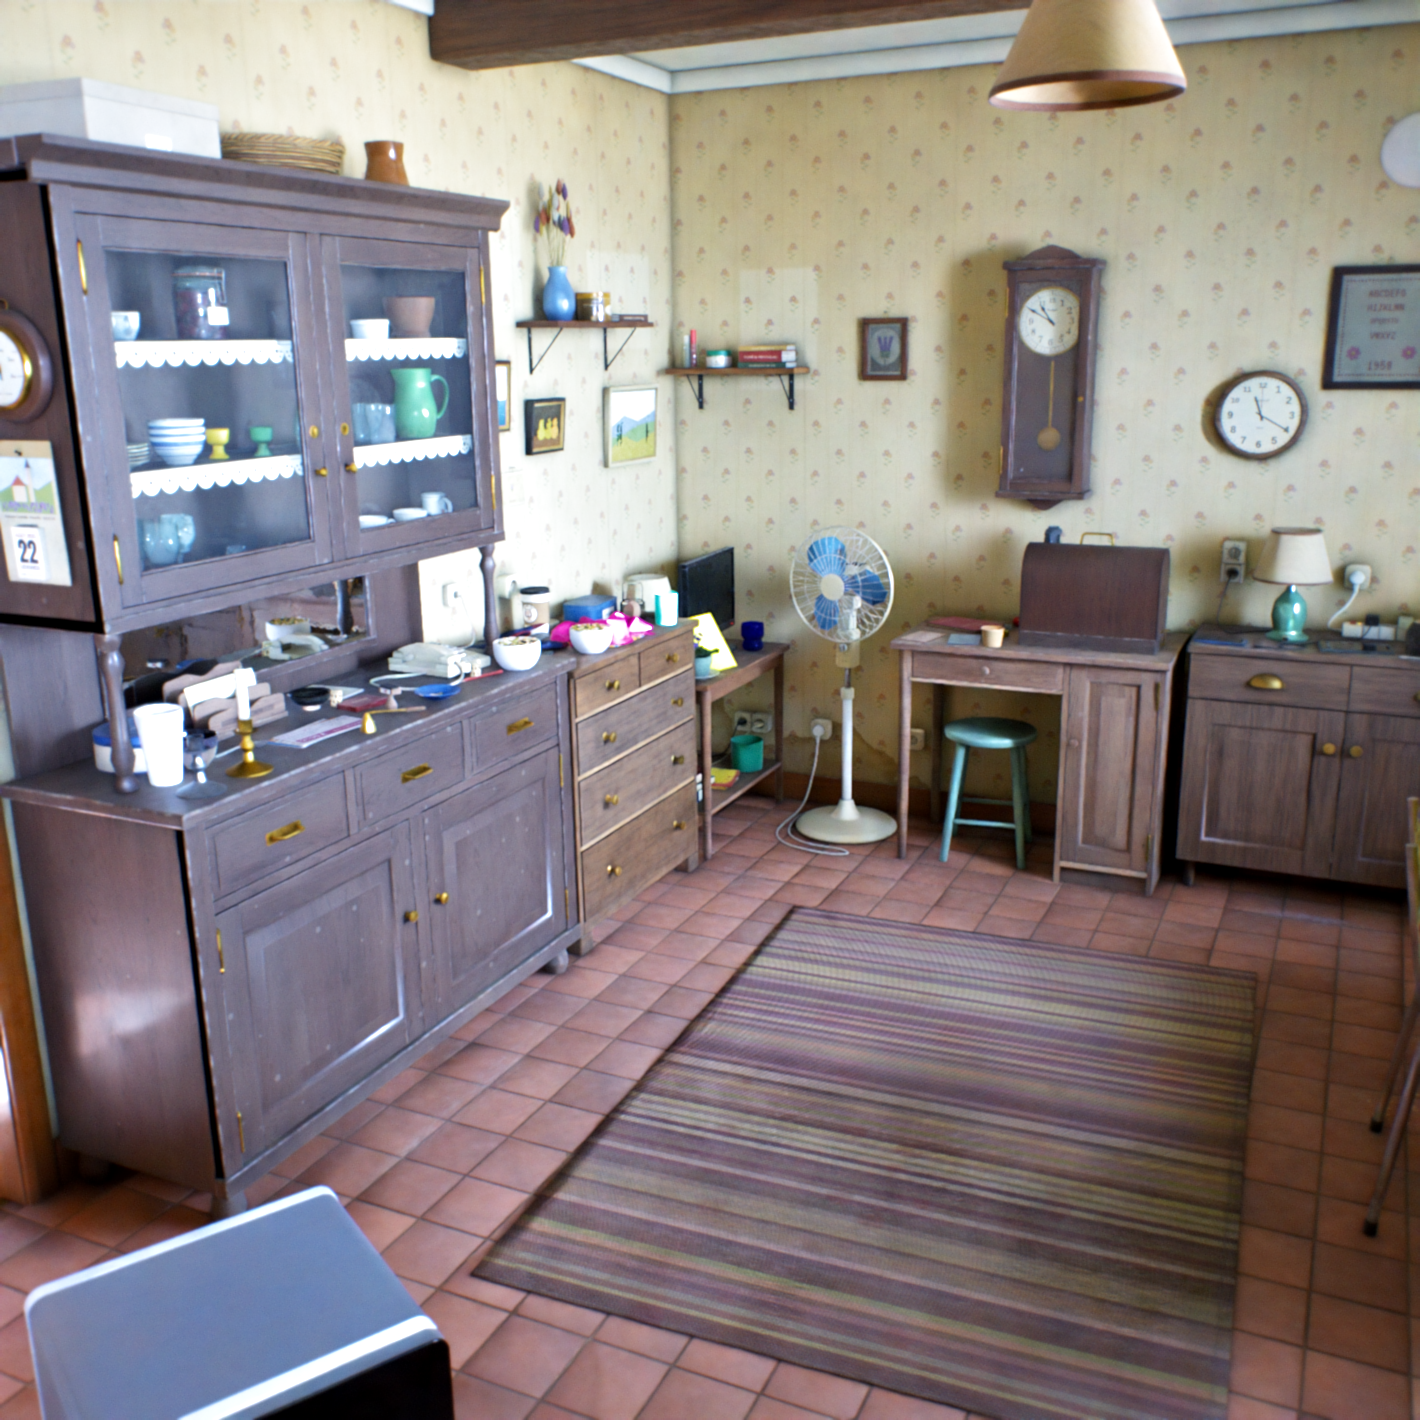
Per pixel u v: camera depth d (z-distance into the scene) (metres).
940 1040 3.512
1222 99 4.201
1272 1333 2.478
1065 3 2.319
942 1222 2.792
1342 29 4.028
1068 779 4.428
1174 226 4.339
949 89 4.527
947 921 4.241
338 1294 1.901
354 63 3.465
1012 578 4.818
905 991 3.778
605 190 4.610
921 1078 3.334
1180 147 4.280
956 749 4.654
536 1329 2.516
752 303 4.985
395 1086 3.346
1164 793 4.464
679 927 4.228
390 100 3.600
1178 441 4.483
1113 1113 3.172
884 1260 2.679
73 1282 1.932
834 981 3.843
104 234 2.475
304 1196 2.119
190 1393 1.726
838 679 5.187
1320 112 4.100
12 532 2.561
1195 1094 3.246
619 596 4.964
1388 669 4.040
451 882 3.371
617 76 4.589
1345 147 4.094
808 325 4.916
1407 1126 3.115
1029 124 4.449
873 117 4.651
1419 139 4.000
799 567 5.148
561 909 3.855
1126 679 4.276
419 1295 2.610
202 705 3.006
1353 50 4.029
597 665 3.920
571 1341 2.485
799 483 5.070
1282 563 4.185
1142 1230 2.757
